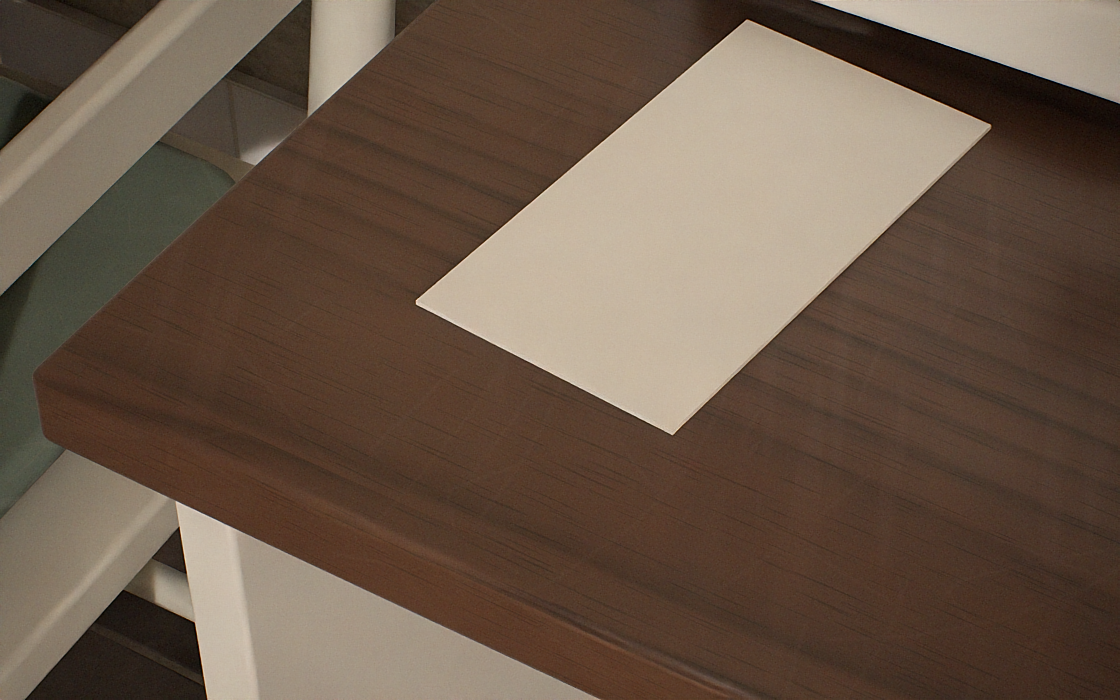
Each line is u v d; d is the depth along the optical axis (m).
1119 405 0.691
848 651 0.641
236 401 0.702
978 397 0.694
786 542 0.664
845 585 0.655
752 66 0.782
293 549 0.692
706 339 0.709
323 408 0.699
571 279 0.726
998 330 0.710
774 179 0.749
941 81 0.777
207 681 0.809
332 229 0.744
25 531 1.082
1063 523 0.665
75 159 0.948
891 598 0.651
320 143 0.767
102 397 0.704
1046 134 0.761
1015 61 0.756
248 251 0.739
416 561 0.668
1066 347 0.705
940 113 0.766
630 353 0.707
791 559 0.661
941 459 0.681
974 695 0.631
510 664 0.929
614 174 0.753
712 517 0.670
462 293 0.723
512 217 0.744
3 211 0.921
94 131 0.952
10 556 1.073
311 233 0.743
